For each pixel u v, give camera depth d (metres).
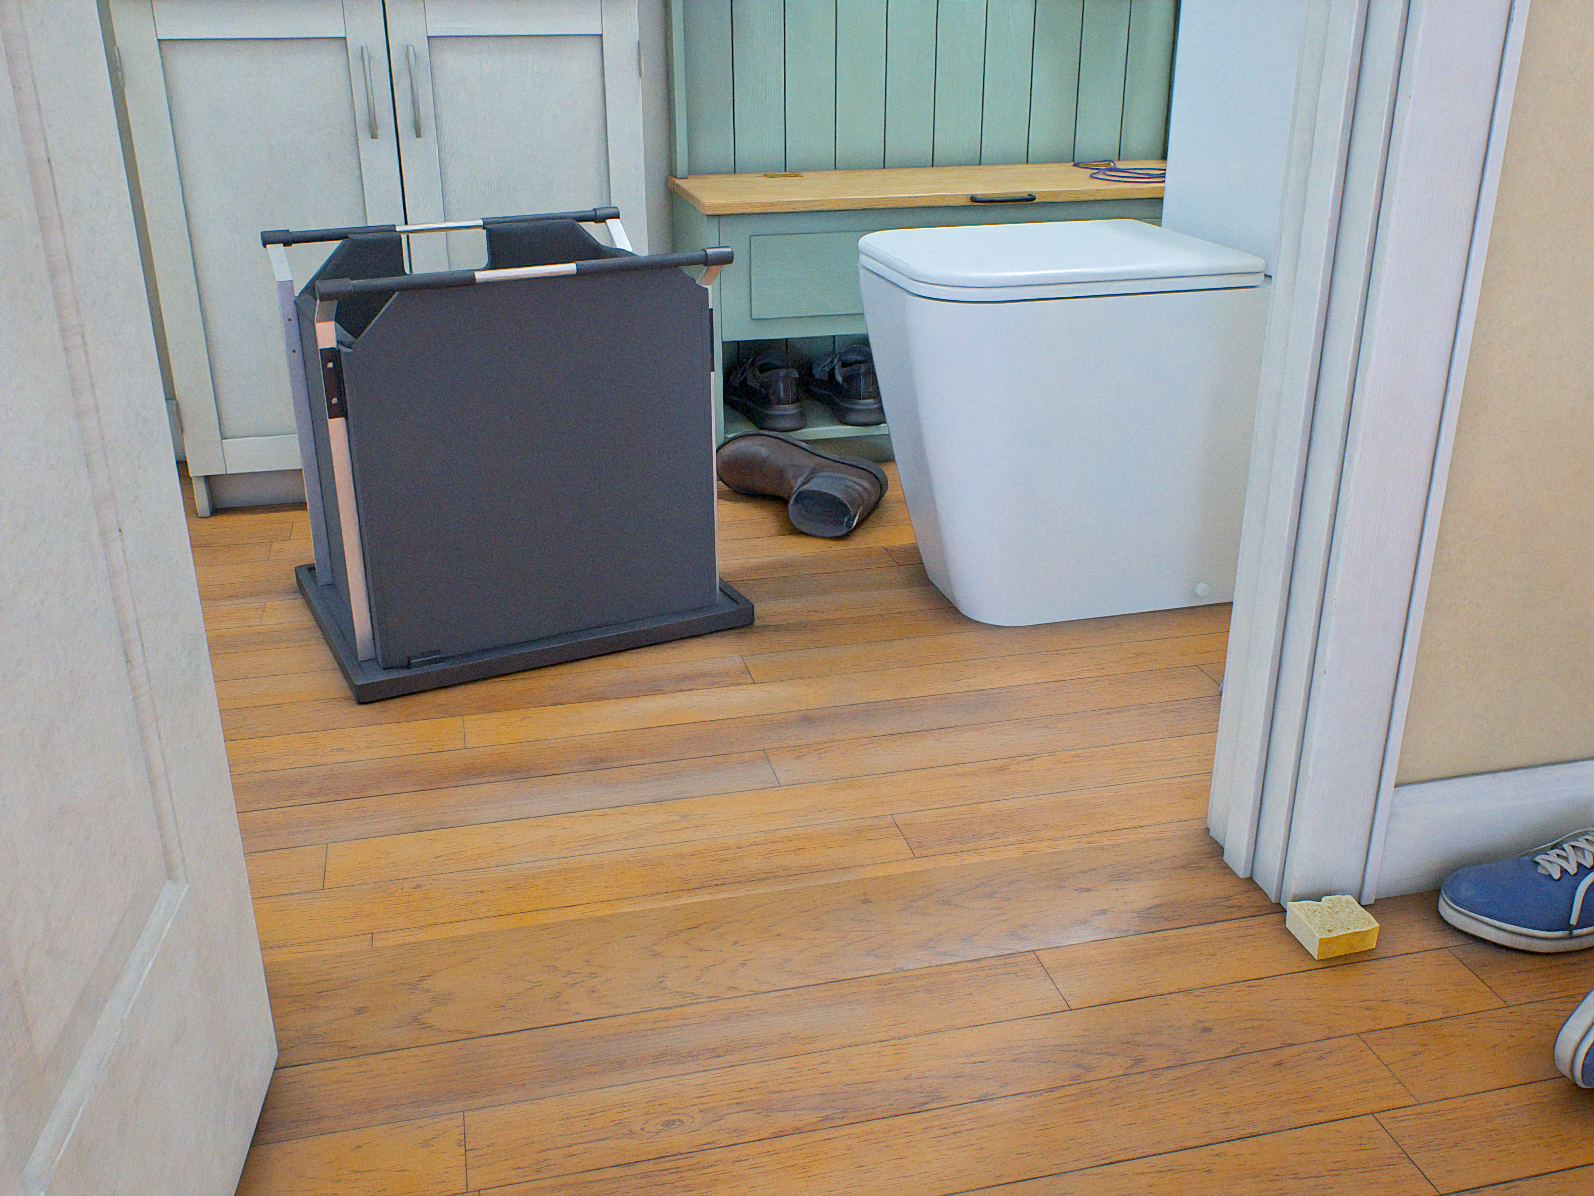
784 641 1.896
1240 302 1.791
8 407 0.711
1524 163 1.130
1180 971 1.259
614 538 1.849
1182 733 1.659
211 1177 0.964
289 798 1.534
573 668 1.824
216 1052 0.988
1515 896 1.279
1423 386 1.160
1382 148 1.095
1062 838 1.456
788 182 2.530
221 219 2.182
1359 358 1.154
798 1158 1.060
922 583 2.078
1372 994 1.229
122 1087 0.814
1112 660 1.839
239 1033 1.044
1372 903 1.349
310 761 1.607
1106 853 1.422
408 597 1.752
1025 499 1.845
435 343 1.663
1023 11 2.668
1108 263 1.753
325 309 1.608
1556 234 1.160
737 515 2.348
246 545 2.231
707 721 1.691
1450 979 1.247
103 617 0.830
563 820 1.491
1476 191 1.107
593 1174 1.046
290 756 1.618
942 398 1.786
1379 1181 1.037
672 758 1.610
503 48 2.186
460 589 1.778
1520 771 1.356
